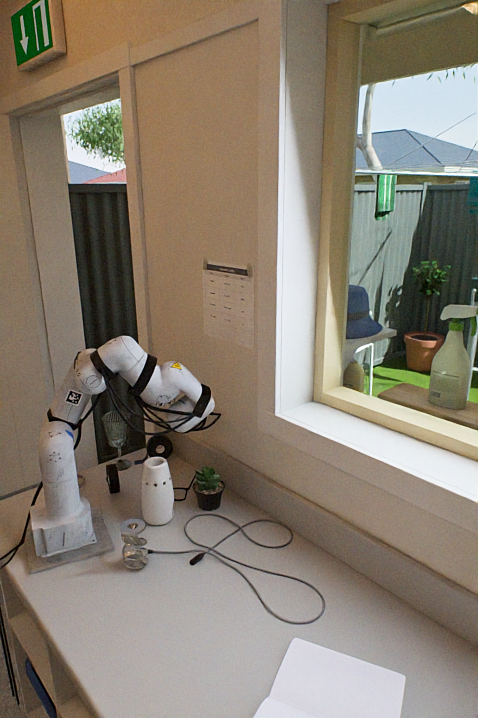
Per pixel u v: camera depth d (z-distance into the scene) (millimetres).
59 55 1717
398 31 2631
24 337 2441
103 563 1199
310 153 1136
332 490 1195
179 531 1309
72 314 2643
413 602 1057
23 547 1257
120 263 3098
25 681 1630
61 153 2421
